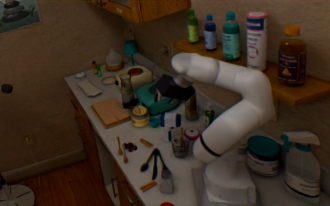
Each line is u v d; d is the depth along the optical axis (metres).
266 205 0.828
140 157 1.200
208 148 0.743
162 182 0.969
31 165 2.404
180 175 1.034
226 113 0.683
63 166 2.444
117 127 1.455
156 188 1.015
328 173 0.795
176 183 1.006
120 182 1.230
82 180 2.224
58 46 2.160
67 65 2.209
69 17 2.113
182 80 0.896
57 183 2.270
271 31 0.854
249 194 0.823
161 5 1.240
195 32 1.172
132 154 1.234
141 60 1.987
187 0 1.252
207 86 1.296
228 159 0.820
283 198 0.835
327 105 0.750
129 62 2.129
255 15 0.812
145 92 1.517
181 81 0.899
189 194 0.942
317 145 0.812
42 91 2.238
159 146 1.225
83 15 2.123
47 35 2.127
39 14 2.062
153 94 1.474
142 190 1.028
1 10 2.030
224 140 0.680
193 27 1.167
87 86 1.938
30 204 2.090
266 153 0.880
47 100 2.264
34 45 2.133
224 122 0.672
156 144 1.244
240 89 0.689
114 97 1.739
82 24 2.140
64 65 2.206
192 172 1.011
